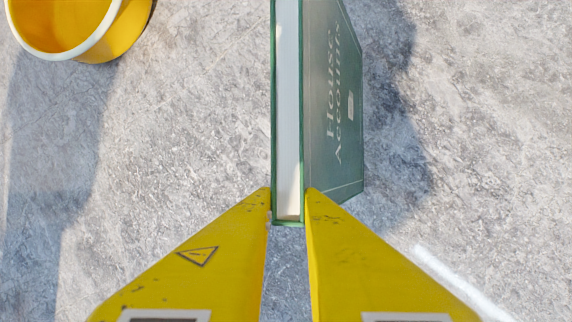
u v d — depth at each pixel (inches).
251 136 16.13
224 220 4.76
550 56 12.40
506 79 12.82
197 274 3.40
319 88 7.26
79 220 19.44
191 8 17.39
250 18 16.31
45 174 20.39
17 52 21.45
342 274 3.43
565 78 12.23
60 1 20.05
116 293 3.11
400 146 13.98
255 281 3.55
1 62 21.91
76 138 19.67
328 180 7.95
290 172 6.25
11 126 21.45
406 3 14.04
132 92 18.46
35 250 20.50
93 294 18.97
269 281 15.65
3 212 21.48
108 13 15.49
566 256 12.09
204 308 2.90
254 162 16.05
